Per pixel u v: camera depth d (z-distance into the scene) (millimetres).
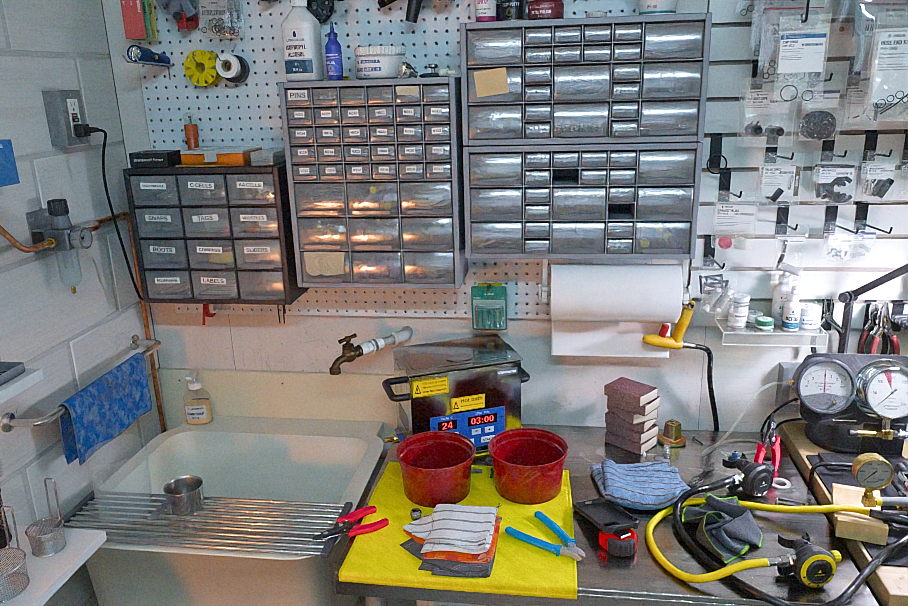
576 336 1737
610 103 1474
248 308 1897
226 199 1648
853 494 1429
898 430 1568
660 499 1477
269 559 1440
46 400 1563
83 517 1548
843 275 1665
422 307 1829
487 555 1338
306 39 1529
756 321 1647
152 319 1975
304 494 1919
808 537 1303
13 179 1129
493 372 1665
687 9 1565
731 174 1634
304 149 1589
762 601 1230
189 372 1983
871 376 1549
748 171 1630
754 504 1470
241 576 1465
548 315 1790
